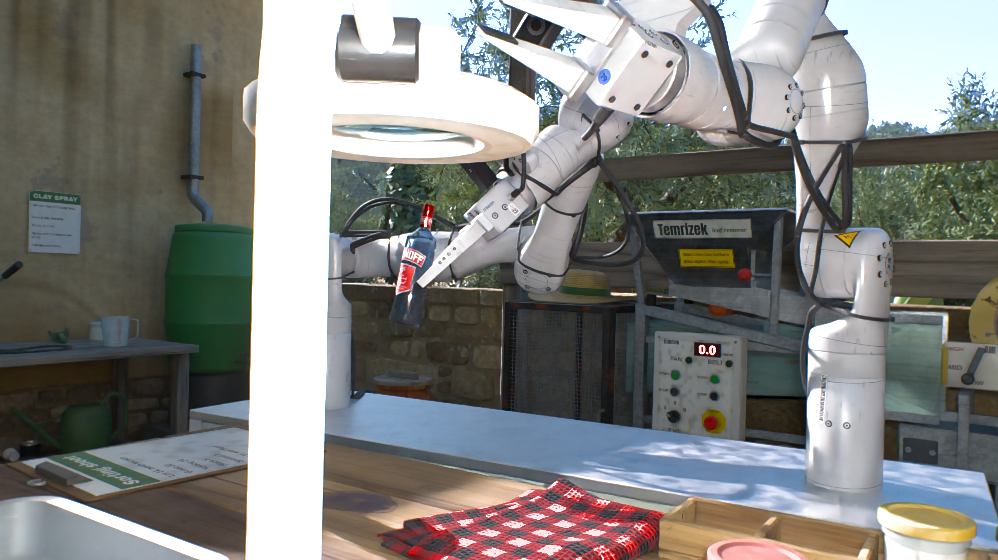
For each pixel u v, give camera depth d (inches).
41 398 142.96
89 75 148.89
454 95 12.10
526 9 19.91
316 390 5.46
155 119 160.59
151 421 162.40
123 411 141.86
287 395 5.31
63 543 24.09
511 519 27.86
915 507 24.58
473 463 40.95
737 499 34.47
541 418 52.99
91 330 143.84
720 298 90.00
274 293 5.30
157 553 21.42
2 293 136.87
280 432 5.31
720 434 84.63
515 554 24.37
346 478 35.78
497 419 52.20
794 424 105.03
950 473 40.32
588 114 40.17
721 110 26.32
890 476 39.35
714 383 84.93
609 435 47.83
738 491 35.79
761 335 84.88
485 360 134.84
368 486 34.54
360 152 16.49
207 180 171.47
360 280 928.37
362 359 152.31
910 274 91.76
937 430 76.00
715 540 25.48
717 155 105.41
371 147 16.61
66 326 146.41
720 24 24.87
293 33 5.38
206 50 170.37
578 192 44.01
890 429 98.16
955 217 752.92
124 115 154.96
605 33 21.95
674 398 87.73
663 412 88.47
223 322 153.26
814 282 37.32
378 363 149.96
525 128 13.86
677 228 89.49
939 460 75.87
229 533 27.93
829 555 23.52
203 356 152.72
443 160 16.94
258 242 5.37
